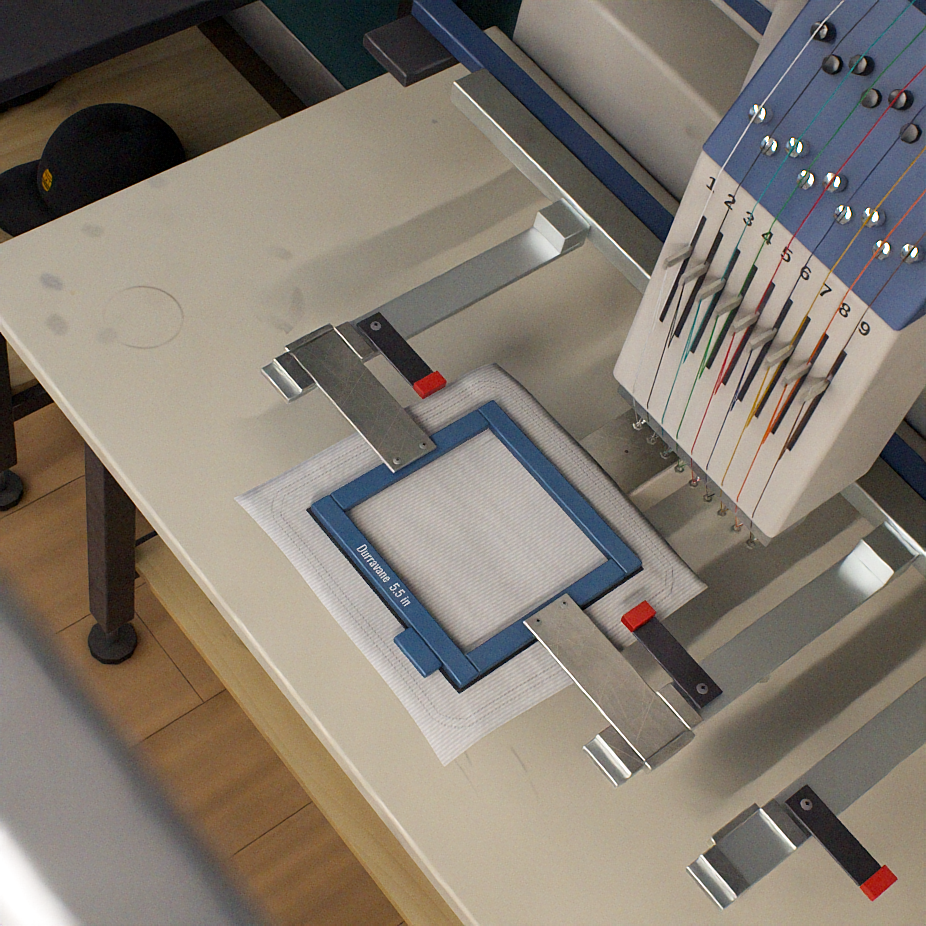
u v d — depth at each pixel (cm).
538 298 147.1
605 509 120.2
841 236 93.4
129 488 130.0
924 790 126.2
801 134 94.0
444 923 173.2
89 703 6.6
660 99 152.4
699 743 125.3
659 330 109.3
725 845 106.1
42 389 203.5
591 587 115.2
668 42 152.0
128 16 164.6
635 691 110.9
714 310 100.3
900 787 126.0
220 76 235.8
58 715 6.5
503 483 120.2
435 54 142.2
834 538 137.9
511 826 119.2
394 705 122.9
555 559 117.3
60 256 141.0
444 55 142.3
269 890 193.1
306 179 150.4
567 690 126.0
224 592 125.8
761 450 106.6
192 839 6.4
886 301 92.4
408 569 114.9
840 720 128.4
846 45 91.8
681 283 101.6
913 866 122.6
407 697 109.5
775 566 135.3
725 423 108.3
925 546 118.9
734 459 109.3
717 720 126.6
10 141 222.8
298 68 261.0
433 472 119.7
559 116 137.9
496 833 118.7
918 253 89.8
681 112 151.0
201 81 234.7
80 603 209.5
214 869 6.3
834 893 120.4
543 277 148.5
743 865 105.6
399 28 143.3
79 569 212.1
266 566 127.7
